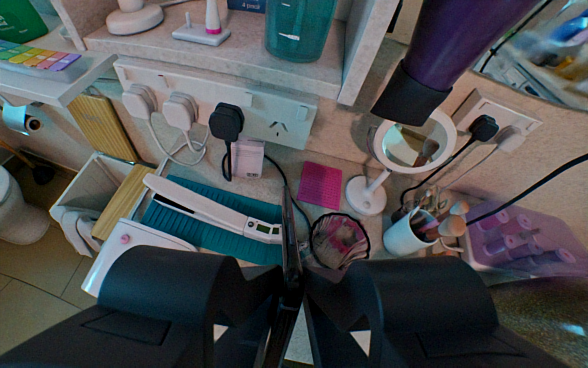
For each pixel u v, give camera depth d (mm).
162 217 409
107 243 308
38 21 319
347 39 240
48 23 366
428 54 160
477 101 319
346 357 54
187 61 210
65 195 677
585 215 492
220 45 216
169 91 268
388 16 139
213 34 211
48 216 1075
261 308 73
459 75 164
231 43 220
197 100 270
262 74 205
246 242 406
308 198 476
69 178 1241
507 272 389
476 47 136
